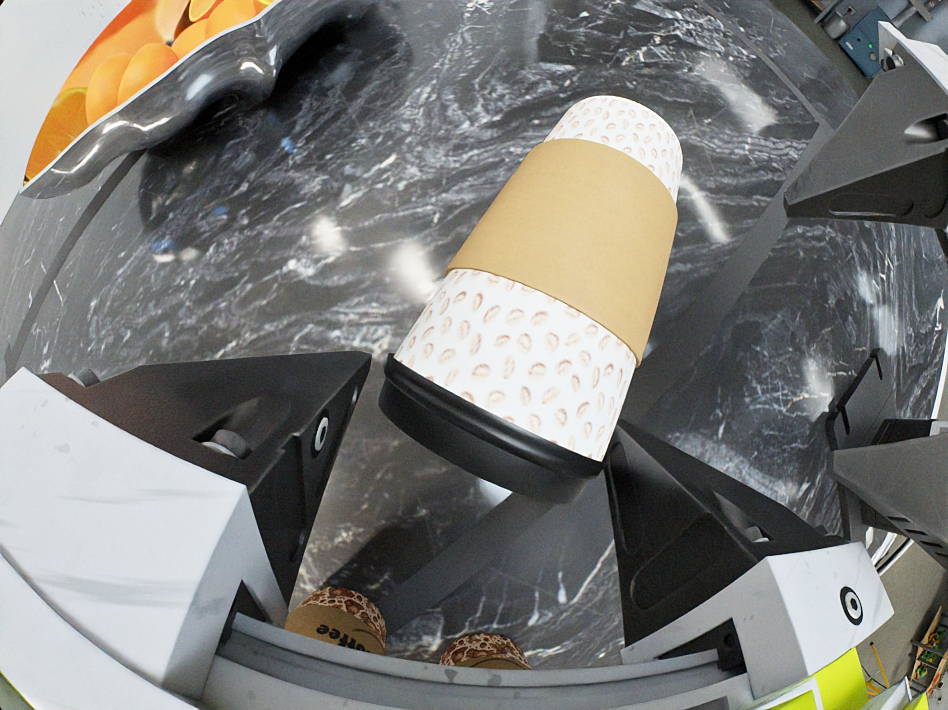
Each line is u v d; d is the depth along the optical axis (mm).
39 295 176
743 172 221
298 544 55
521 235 78
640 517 71
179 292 189
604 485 196
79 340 179
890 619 1104
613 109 85
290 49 152
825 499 205
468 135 207
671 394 202
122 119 107
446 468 191
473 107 210
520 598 188
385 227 200
